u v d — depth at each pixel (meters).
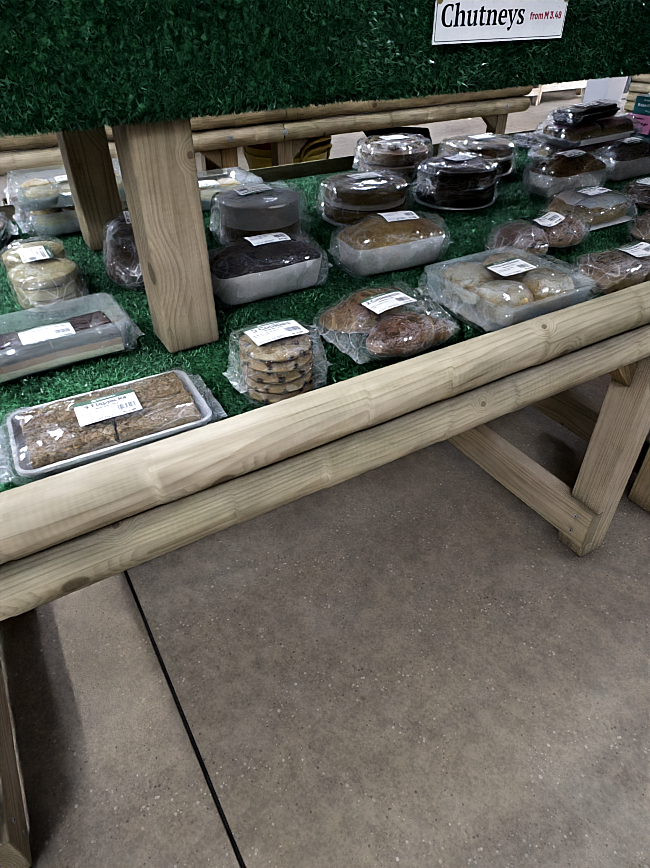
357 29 0.637
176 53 0.562
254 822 0.871
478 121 5.581
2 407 0.655
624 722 0.987
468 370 0.691
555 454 1.559
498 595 1.196
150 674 1.062
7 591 0.517
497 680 1.048
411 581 1.226
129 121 0.574
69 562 0.539
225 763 0.938
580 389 1.813
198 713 1.004
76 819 0.876
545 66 0.794
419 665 1.073
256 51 0.597
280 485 0.629
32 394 0.679
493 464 1.408
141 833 0.861
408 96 0.714
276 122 2.328
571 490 1.250
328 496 1.434
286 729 0.981
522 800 0.893
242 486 0.611
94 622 1.150
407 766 0.933
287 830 0.862
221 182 1.314
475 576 1.235
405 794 0.900
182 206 0.658
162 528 0.576
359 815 0.878
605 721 0.988
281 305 0.871
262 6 0.579
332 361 0.737
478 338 0.714
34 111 0.529
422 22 0.671
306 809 0.884
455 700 1.019
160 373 0.713
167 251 0.676
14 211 1.193
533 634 1.123
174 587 1.217
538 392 0.793
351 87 0.670
